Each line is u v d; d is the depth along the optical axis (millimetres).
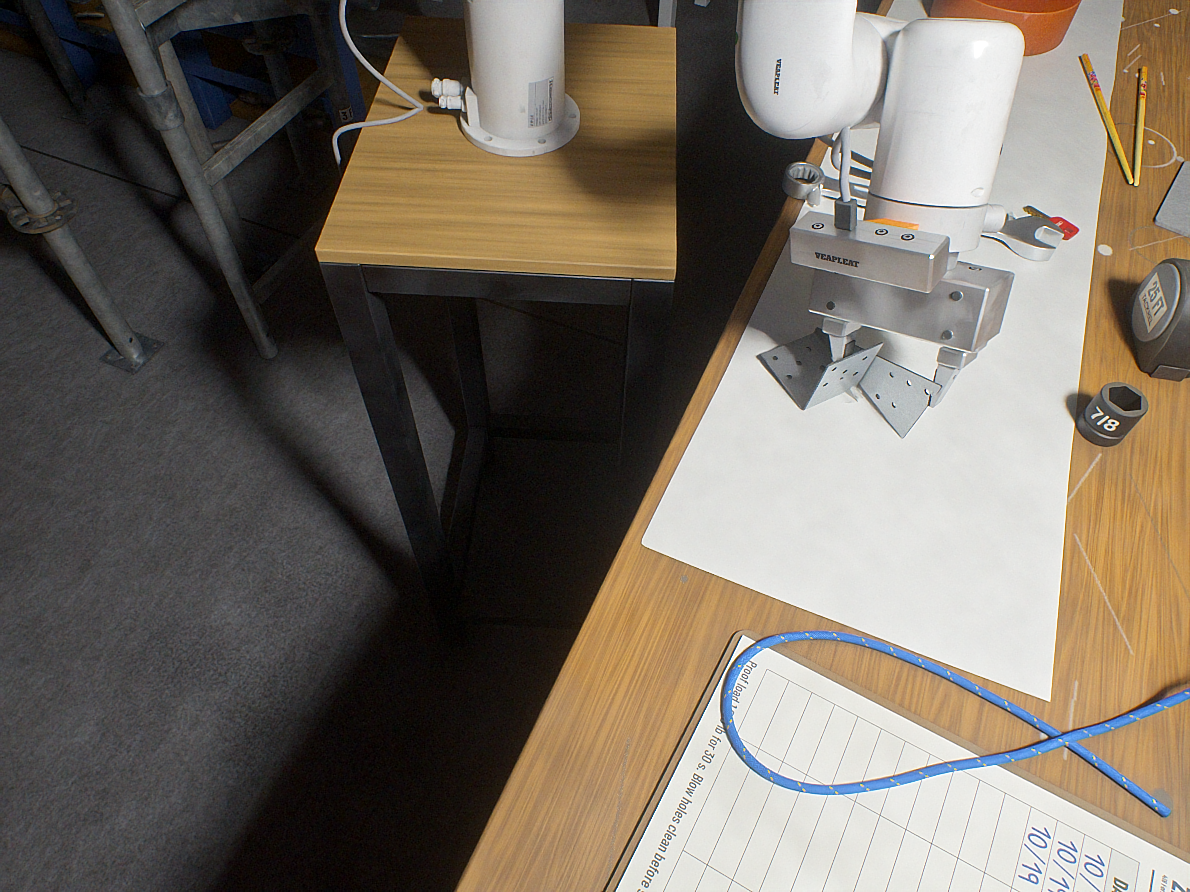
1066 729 500
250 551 1597
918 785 474
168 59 1624
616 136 866
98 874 1261
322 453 1737
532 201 800
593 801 472
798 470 610
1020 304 718
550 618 1377
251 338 1929
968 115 485
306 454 1735
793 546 572
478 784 1350
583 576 1577
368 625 1511
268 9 1630
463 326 1390
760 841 456
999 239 769
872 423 637
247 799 1330
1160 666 525
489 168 830
